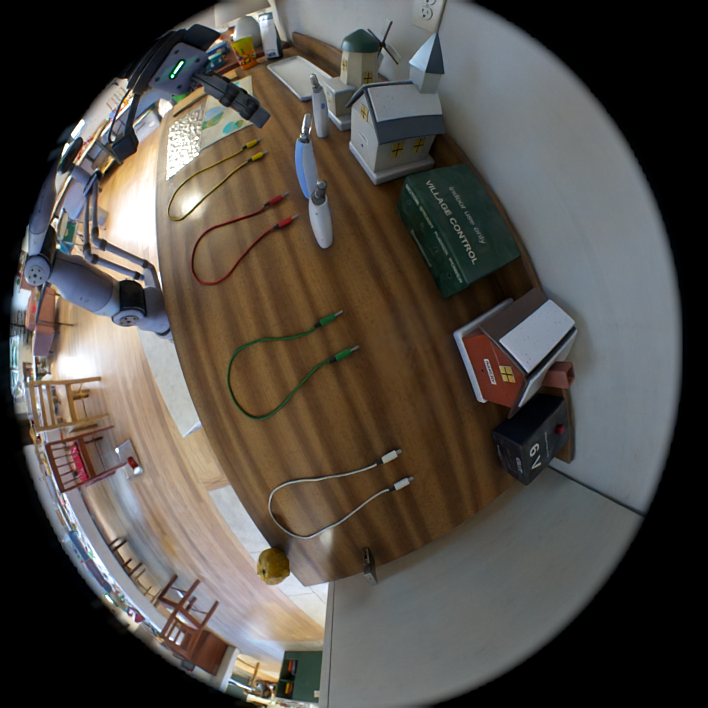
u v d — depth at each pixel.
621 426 0.110
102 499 1.074
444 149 0.247
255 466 0.282
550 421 0.210
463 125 0.202
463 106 0.176
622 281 0.090
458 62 0.117
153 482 1.106
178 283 0.293
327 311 0.291
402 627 0.167
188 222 0.298
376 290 0.292
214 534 1.095
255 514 0.278
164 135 0.313
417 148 0.246
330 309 0.291
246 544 1.094
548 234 0.179
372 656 0.124
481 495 0.279
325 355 0.288
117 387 1.135
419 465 0.282
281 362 0.288
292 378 0.287
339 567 0.274
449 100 0.187
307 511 0.279
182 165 0.304
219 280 0.290
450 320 0.290
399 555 0.275
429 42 0.089
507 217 0.234
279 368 0.288
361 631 0.181
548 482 0.257
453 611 0.157
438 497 0.280
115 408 1.128
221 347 0.289
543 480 0.271
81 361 1.142
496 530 0.256
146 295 0.298
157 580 1.034
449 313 0.291
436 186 0.222
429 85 0.151
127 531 1.065
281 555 0.243
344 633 0.183
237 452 0.283
